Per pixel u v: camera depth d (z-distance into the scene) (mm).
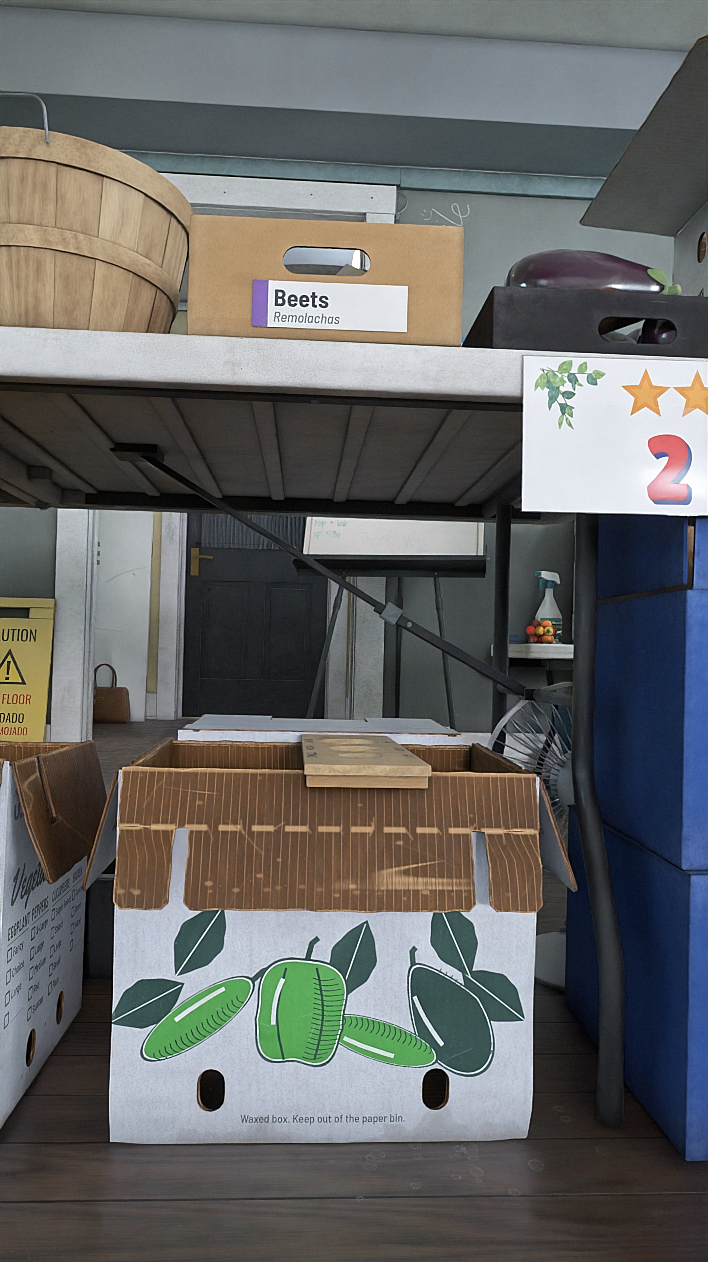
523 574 3169
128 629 4959
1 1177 725
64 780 907
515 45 2872
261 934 784
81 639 3052
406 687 3137
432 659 3144
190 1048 780
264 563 5258
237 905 736
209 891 739
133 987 779
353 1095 787
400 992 791
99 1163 748
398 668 3078
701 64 882
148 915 780
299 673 5266
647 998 857
